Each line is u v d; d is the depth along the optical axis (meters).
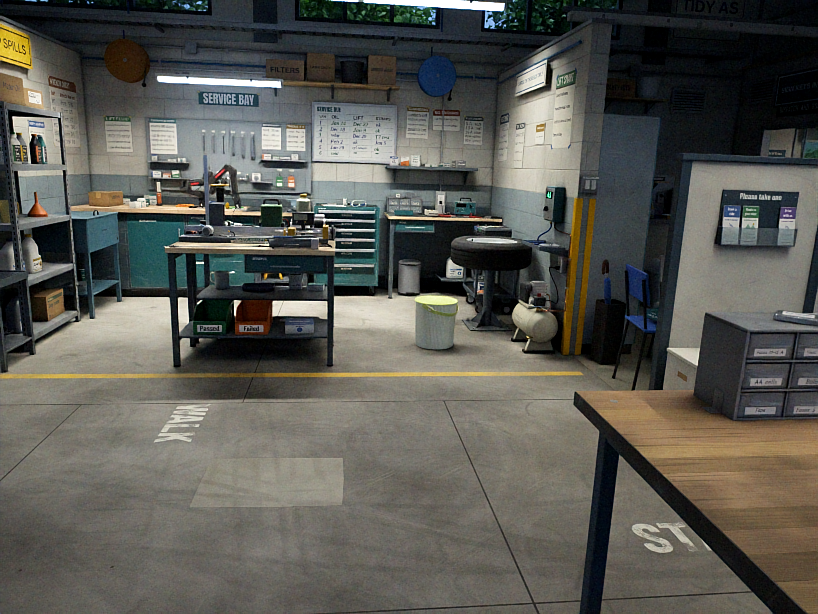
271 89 6.558
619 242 4.666
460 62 6.682
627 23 5.529
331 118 6.676
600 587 1.550
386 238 6.977
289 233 4.380
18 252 4.278
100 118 6.435
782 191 3.425
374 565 2.193
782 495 1.049
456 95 6.784
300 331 4.341
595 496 1.512
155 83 6.419
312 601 2.002
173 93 6.460
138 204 6.084
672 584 2.143
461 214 6.796
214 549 2.252
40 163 4.723
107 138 6.482
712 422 1.352
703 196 3.380
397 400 3.749
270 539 2.324
